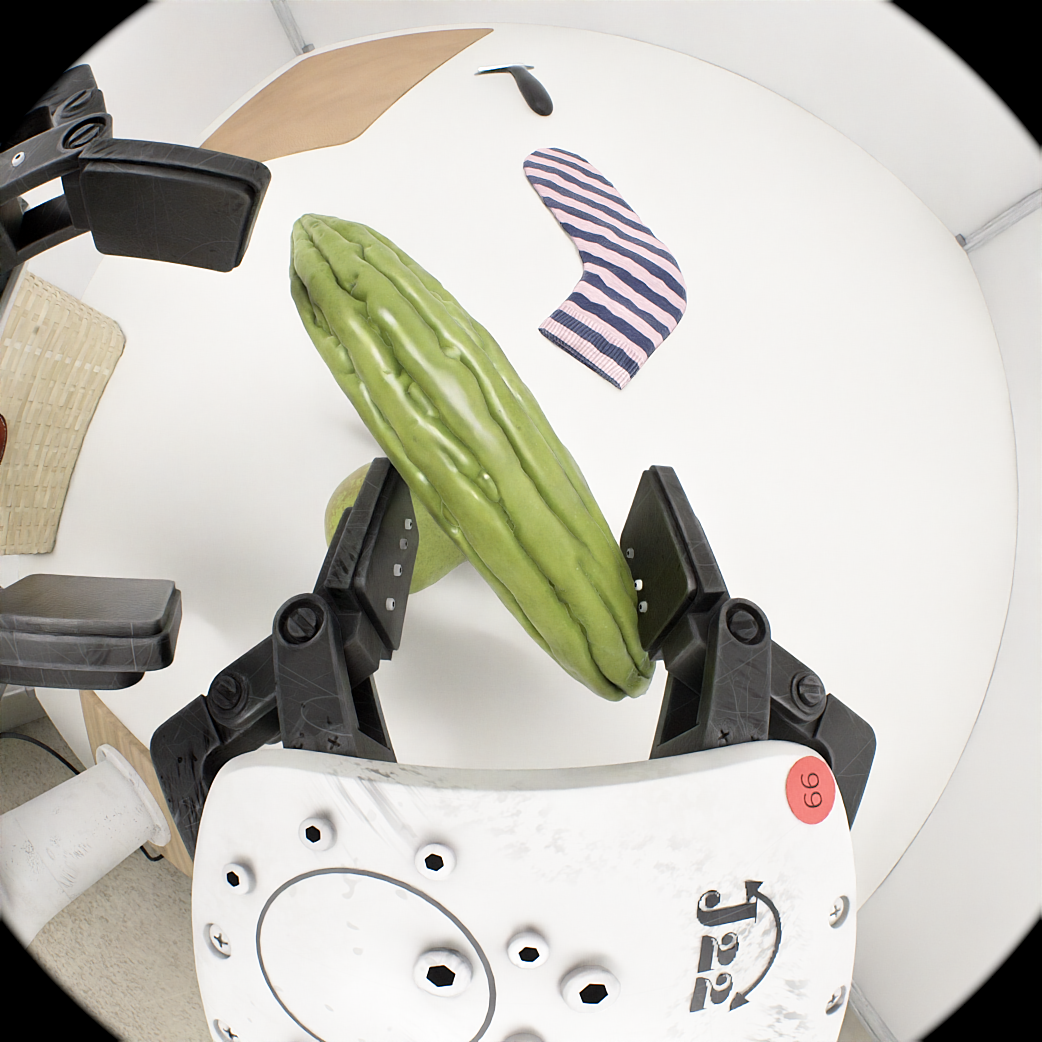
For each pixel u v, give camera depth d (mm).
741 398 185
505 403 73
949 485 183
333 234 64
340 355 70
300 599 60
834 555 184
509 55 188
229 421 186
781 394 185
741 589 184
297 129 185
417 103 187
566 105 187
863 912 168
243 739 50
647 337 178
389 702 185
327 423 185
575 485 83
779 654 62
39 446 131
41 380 107
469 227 186
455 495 75
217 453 186
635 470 185
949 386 184
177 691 185
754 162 186
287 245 187
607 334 178
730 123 186
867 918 153
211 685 51
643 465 185
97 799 114
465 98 187
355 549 65
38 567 187
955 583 183
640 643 93
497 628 185
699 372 185
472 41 186
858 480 184
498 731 184
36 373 98
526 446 75
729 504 184
